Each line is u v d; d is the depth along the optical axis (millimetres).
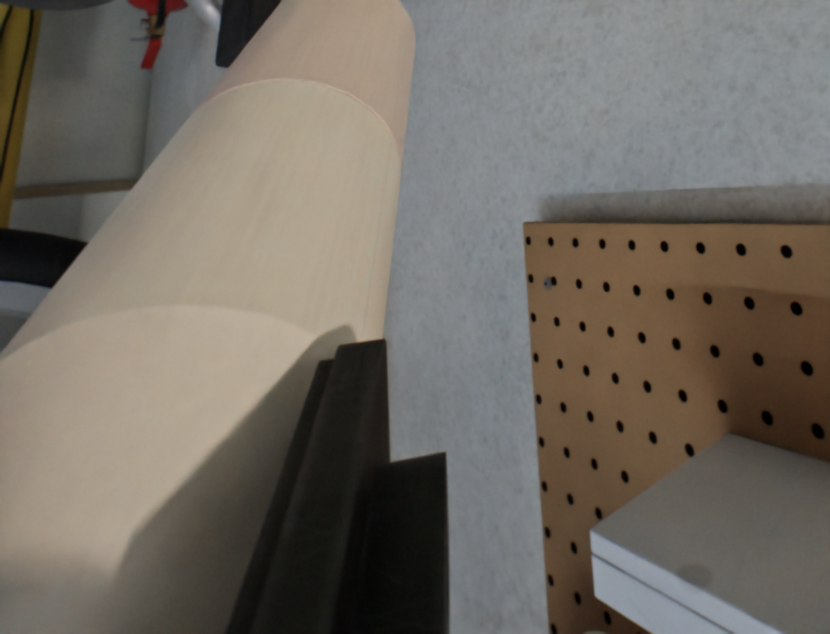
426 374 539
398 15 183
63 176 1740
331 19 151
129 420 58
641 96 390
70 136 1773
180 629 52
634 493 329
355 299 82
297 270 77
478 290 496
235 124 101
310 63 126
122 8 1944
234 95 113
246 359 65
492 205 496
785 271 281
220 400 62
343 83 125
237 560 57
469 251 513
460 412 495
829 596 181
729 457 268
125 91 1893
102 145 1819
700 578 193
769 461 261
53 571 50
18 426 58
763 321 286
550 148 451
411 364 560
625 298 350
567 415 373
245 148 95
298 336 70
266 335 68
